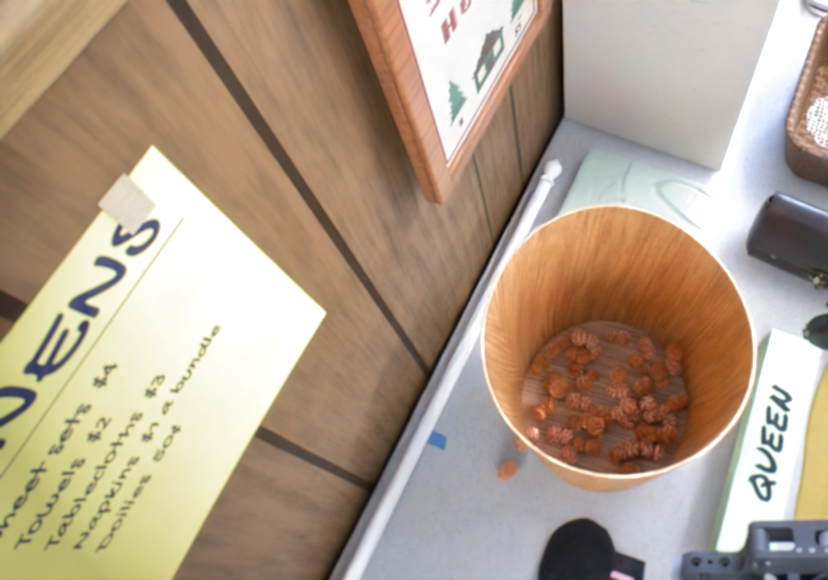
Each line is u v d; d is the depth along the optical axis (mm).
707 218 1034
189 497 526
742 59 882
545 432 917
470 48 655
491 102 738
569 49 1005
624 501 892
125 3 321
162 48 365
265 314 539
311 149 526
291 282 557
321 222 576
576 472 629
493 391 679
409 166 698
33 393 362
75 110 330
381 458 929
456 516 889
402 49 521
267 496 655
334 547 876
